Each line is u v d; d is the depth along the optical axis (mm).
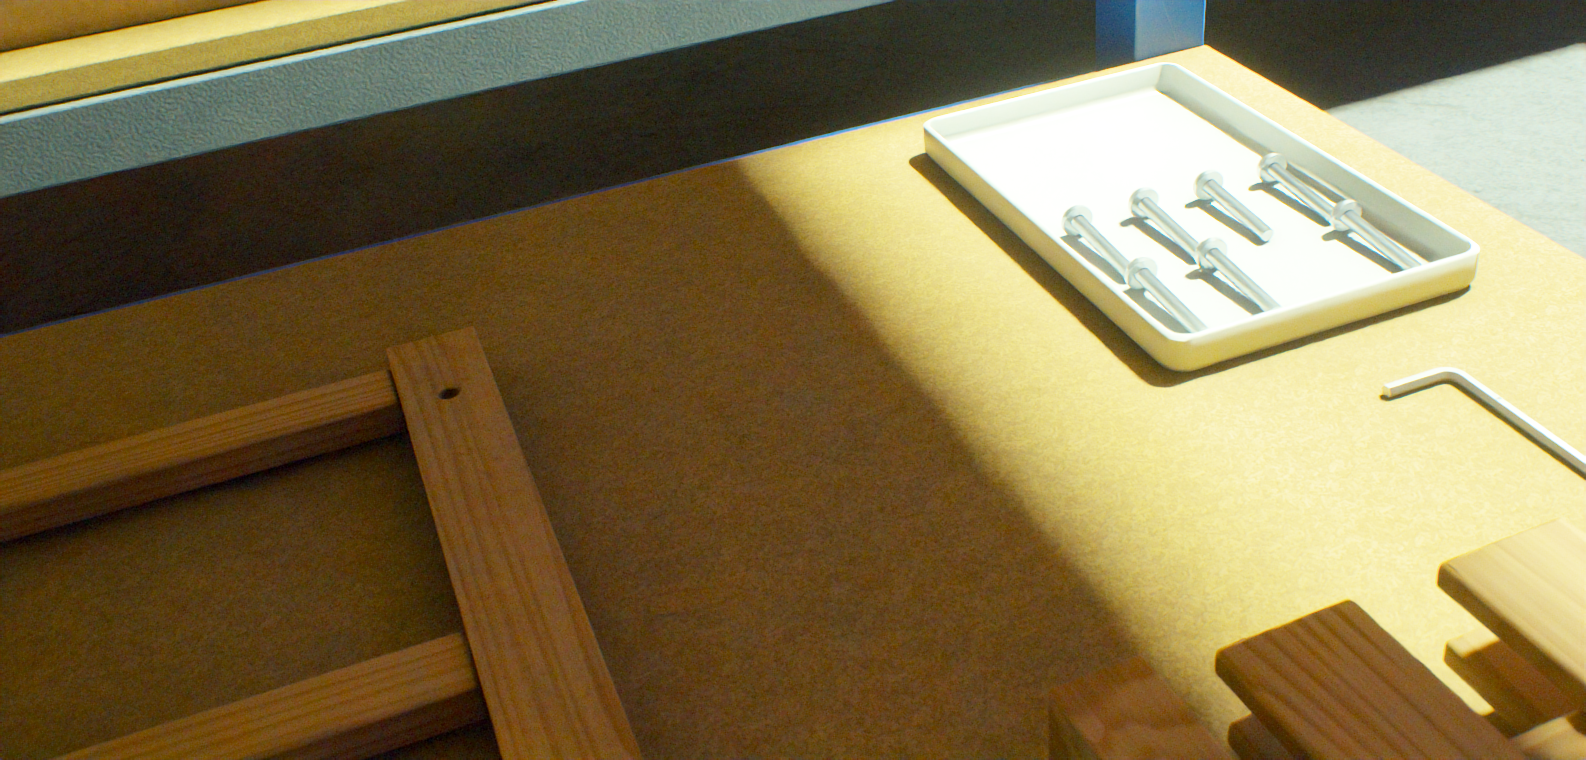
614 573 474
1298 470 488
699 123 1195
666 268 633
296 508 516
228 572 491
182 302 645
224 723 410
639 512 498
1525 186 999
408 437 546
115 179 1201
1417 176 645
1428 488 475
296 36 817
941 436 519
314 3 832
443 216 1097
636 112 1224
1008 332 570
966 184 661
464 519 470
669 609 458
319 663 451
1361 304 549
